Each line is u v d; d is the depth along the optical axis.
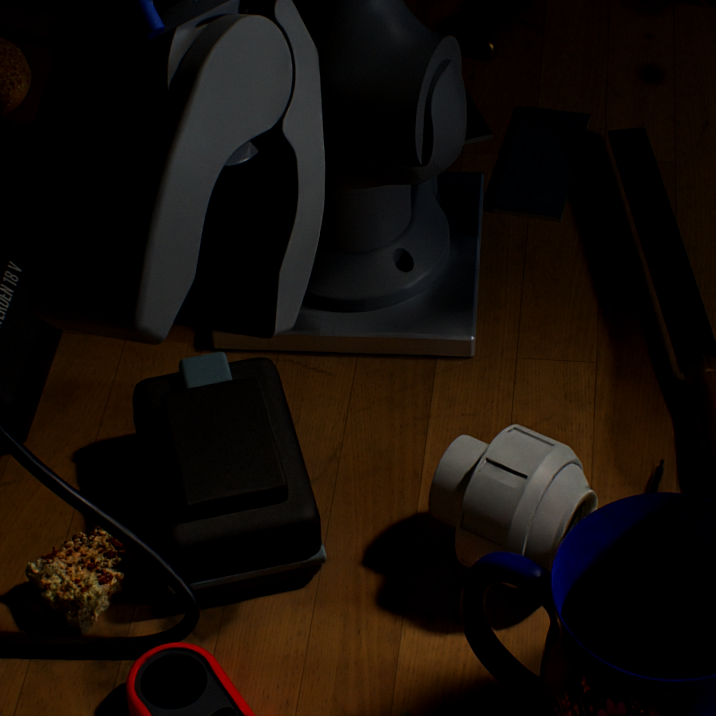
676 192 1.113
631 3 1.260
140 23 0.682
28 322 0.994
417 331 1.011
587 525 0.767
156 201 0.684
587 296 1.049
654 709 0.719
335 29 0.957
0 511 0.947
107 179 0.701
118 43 0.706
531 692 0.814
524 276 1.063
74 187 0.711
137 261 0.689
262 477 0.884
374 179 0.989
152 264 0.690
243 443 0.900
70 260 0.711
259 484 0.881
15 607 0.902
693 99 1.179
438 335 1.008
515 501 0.856
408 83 0.950
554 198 1.107
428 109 0.959
